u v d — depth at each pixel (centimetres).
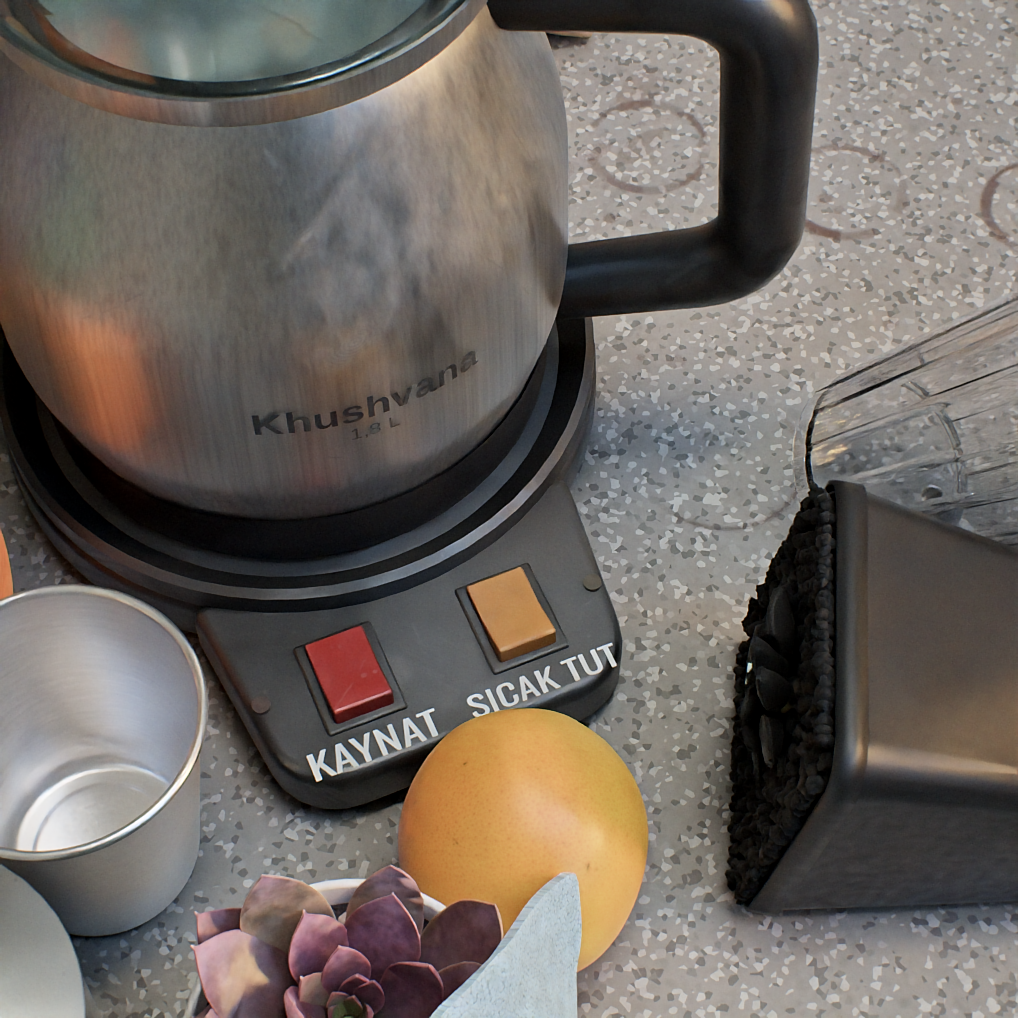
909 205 70.6
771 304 68.3
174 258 49.9
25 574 62.9
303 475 55.4
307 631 59.0
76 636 55.1
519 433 61.7
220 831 58.3
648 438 65.5
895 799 50.4
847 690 50.5
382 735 57.2
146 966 56.2
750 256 57.0
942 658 51.9
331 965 47.9
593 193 71.0
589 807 52.0
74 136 49.0
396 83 48.6
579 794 52.0
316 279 50.3
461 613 59.3
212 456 54.8
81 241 50.6
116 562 59.6
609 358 67.2
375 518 58.9
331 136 48.4
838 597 51.9
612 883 52.2
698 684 60.8
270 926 48.2
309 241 49.7
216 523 58.5
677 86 73.7
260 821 58.5
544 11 50.5
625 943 56.5
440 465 58.3
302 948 48.0
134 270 50.4
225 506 57.4
